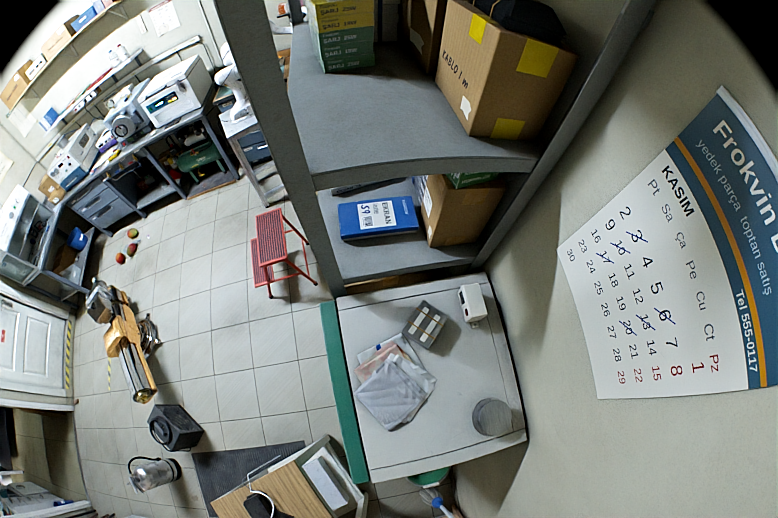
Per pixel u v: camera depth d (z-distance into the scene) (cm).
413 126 32.8
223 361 176.6
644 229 21.7
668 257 19.1
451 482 159.1
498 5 15.1
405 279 83.0
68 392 154.6
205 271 192.8
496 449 58.4
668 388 21.0
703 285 14.9
